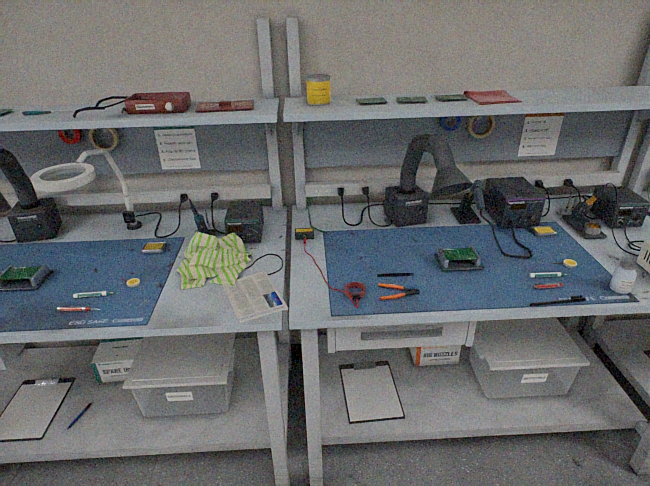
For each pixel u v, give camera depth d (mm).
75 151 1750
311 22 1607
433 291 1394
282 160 1856
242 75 1685
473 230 1717
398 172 1906
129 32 1596
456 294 1379
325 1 1577
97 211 1931
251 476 1845
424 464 1874
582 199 1932
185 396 1803
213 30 1605
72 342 2280
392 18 1613
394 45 1658
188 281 1448
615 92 1625
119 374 2015
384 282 1440
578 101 1527
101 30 1589
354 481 1818
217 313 1328
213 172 1868
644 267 1465
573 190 1987
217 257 1523
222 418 1851
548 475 1823
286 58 1663
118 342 2077
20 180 1621
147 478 1848
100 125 1454
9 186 1857
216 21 1592
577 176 1847
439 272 1482
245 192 1813
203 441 1761
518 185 1752
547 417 1823
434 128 1771
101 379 2017
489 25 1640
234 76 1685
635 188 1927
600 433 1983
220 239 1611
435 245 1629
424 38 1651
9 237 1751
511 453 1909
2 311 1355
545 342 1893
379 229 1740
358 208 1904
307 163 1818
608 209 1709
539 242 1632
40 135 1714
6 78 1653
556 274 1440
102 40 1605
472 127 1777
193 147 1762
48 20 1566
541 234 1655
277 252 1614
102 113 1524
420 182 1827
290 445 1963
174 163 1791
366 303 1350
